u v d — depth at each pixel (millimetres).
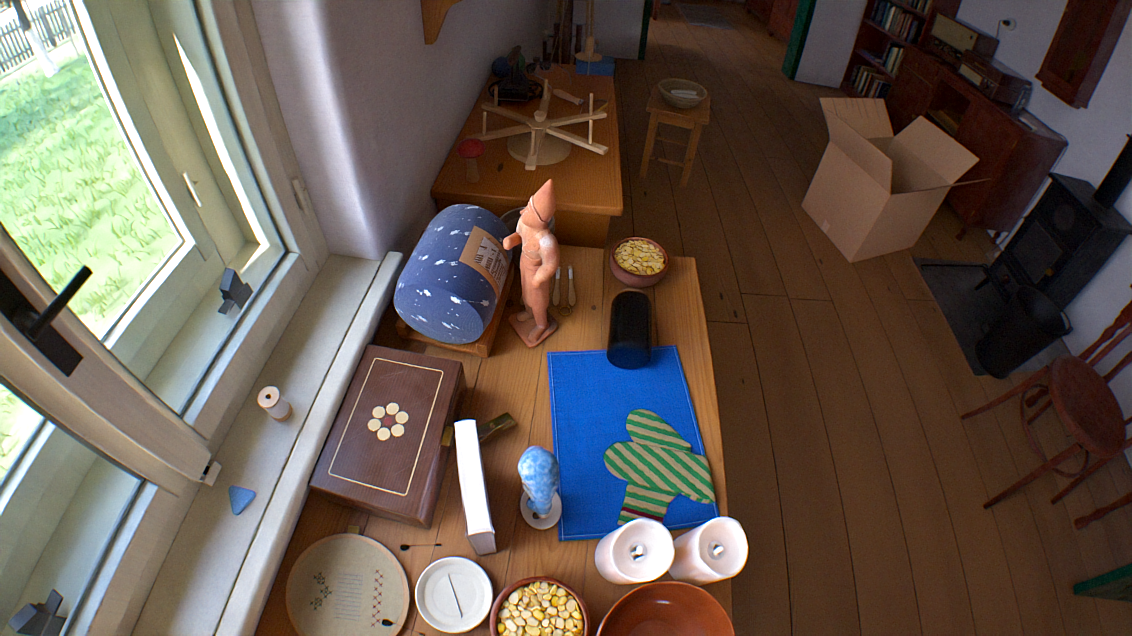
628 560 403
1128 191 904
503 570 464
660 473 551
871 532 896
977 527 779
